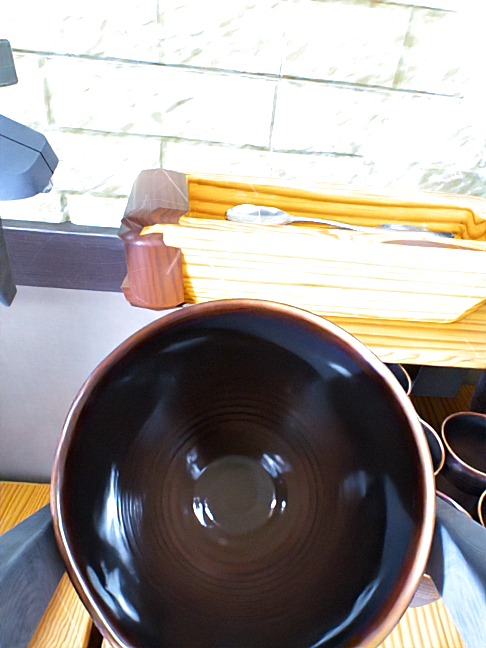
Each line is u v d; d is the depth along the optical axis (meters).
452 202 0.418
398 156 0.480
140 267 0.339
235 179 0.405
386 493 0.112
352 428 0.128
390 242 0.337
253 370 0.140
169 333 0.111
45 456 0.800
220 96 0.441
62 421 0.741
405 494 0.102
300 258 0.340
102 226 0.525
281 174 0.490
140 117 0.452
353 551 0.118
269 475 0.176
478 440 0.483
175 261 0.336
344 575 0.114
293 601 0.121
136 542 0.126
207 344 0.123
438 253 0.340
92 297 0.588
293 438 0.167
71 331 0.623
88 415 0.101
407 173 0.491
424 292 0.367
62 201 0.513
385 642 0.379
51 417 0.735
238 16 0.400
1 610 0.075
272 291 0.364
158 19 0.405
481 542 0.085
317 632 0.096
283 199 0.412
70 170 0.485
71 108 0.446
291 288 0.362
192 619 0.110
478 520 0.376
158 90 0.437
